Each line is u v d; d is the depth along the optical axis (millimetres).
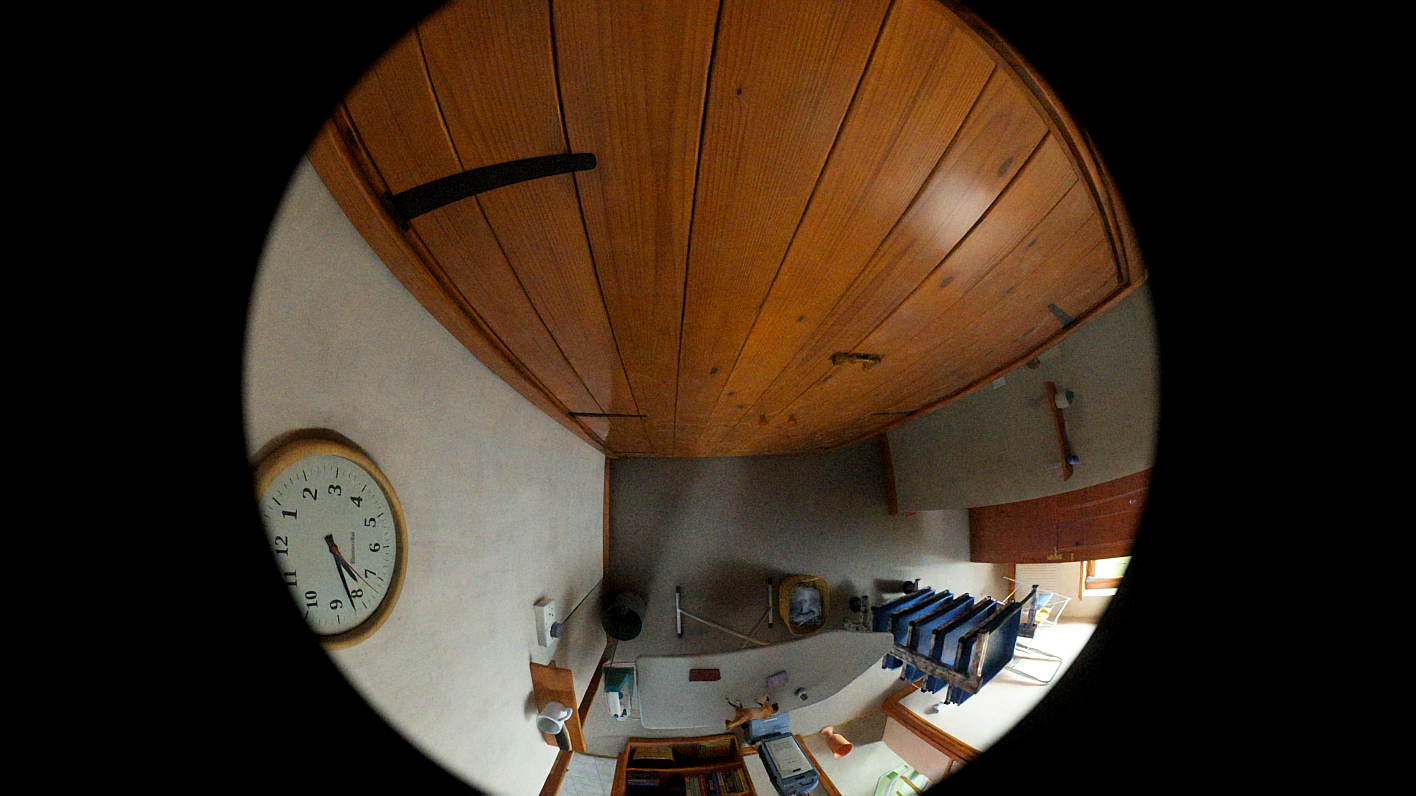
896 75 93
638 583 1453
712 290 358
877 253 281
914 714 743
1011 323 371
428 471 309
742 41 95
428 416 322
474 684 222
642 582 1460
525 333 421
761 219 252
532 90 109
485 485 474
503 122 126
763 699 605
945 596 1075
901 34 59
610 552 1517
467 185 165
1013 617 554
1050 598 816
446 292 287
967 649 511
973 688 336
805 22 74
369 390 199
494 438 528
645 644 1281
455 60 58
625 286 342
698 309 396
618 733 905
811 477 1863
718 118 155
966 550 1668
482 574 393
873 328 437
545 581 675
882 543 1690
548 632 550
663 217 249
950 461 1304
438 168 137
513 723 245
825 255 293
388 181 118
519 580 532
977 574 1555
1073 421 513
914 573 1586
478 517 429
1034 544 990
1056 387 619
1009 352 493
